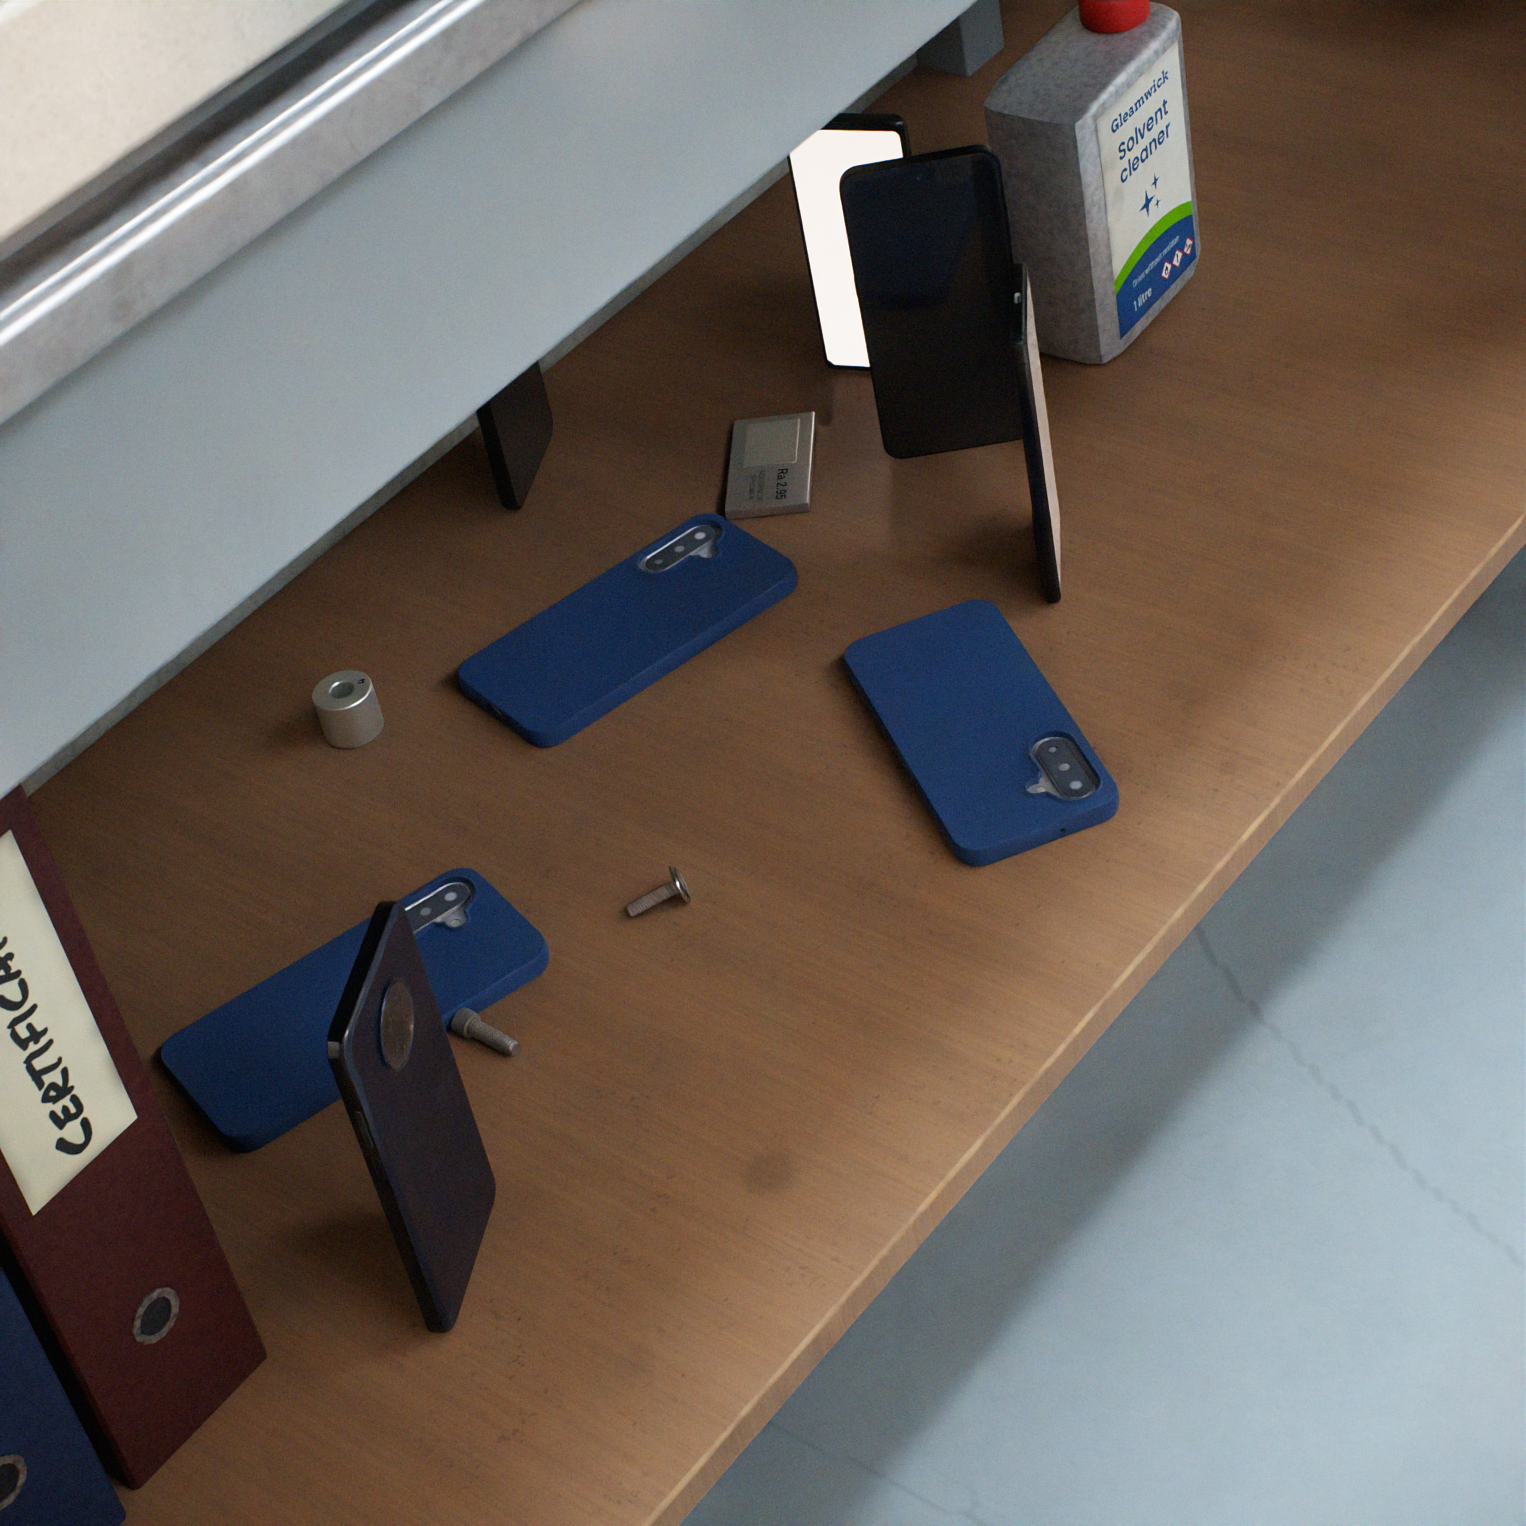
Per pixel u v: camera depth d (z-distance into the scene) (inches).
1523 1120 58.27
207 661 62.54
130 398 25.03
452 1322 48.39
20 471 24.37
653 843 56.27
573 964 54.28
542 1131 51.45
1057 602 59.26
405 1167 46.38
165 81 23.67
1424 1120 58.66
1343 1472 53.21
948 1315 57.11
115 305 23.46
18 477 24.37
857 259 60.54
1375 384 62.94
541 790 57.88
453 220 27.32
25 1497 44.96
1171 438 62.73
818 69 30.72
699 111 29.49
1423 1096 59.10
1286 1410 54.34
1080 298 63.77
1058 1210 58.51
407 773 58.89
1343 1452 53.51
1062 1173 59.17
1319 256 66.66
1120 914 52.96
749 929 54.20
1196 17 75.10
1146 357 64.96
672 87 29.07
